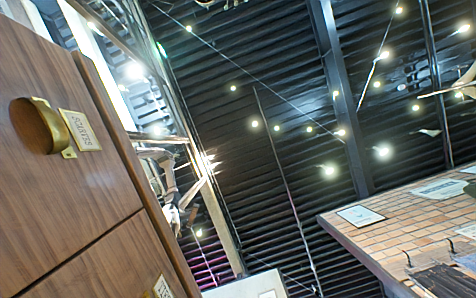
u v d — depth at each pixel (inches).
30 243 4.74
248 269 103.85
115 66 86.85
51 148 6.19
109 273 6.63
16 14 64.29
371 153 93.22
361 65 87.42
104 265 6.55
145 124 89.65
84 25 70.57
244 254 103.23
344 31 84.83
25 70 6.28
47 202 5.47
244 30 83.01
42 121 6.22
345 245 64.60
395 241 54.85
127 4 58.98
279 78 88.21
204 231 98.67
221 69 87.35
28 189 5.12
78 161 7.05
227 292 77.20
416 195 72.44
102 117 9.84
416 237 53.70
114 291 6.57
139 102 86.92
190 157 67.67
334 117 91.54
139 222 9.29
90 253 6.20
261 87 86.08
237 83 88.49
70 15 68.31
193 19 83.60
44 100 6.54
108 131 9.97
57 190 5.89
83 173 7.08
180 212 21.64
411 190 76.57
